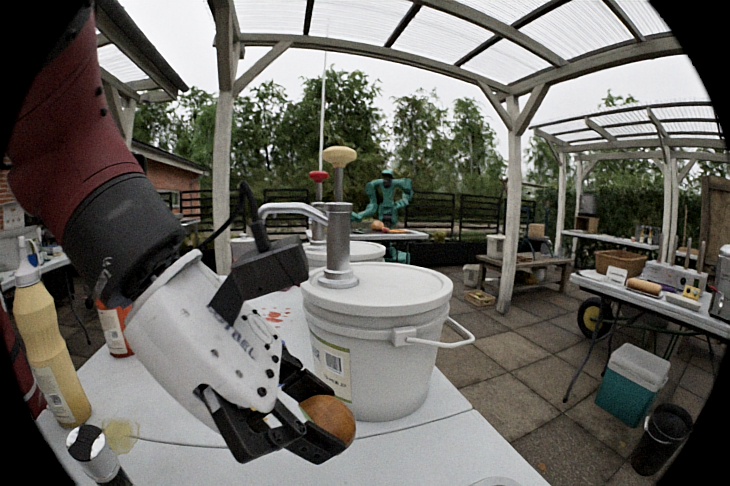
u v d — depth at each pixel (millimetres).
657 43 625
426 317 324
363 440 310
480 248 4738
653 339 1396
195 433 277
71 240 96
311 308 352
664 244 2234
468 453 275
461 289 3339
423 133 16182
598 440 792
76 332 1461
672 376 961
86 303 1907
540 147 25414
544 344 1835
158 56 1437
